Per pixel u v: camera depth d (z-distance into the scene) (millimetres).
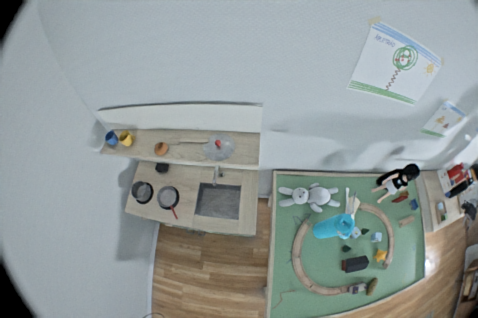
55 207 305
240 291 905
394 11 179
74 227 386
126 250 714
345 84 385
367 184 786
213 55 351
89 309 261
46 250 193
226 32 300
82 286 302
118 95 449
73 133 420
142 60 347
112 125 565
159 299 813
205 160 512
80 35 222
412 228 624
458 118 338
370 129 522
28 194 177
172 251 1033
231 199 807
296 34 293
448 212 566
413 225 632
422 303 537
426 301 526
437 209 583
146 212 691
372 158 694
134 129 580
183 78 409
